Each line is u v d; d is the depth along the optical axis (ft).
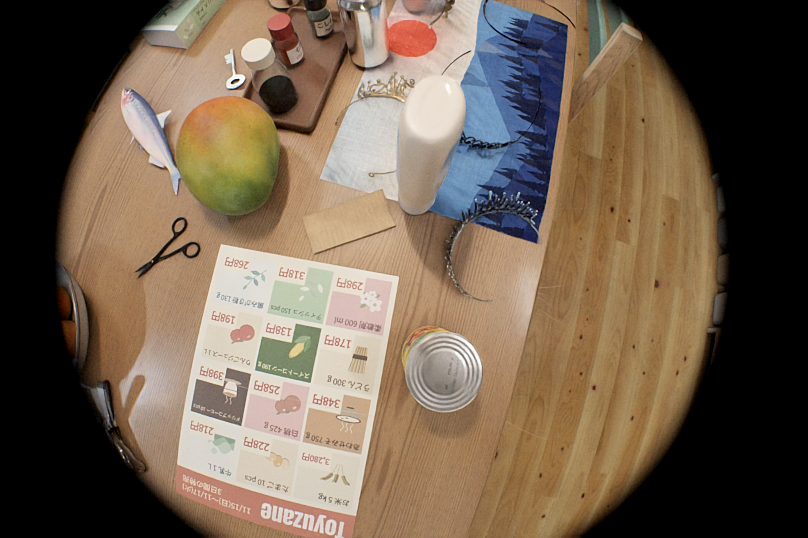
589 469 3.171
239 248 1.320
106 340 1.241
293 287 1.289
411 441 1.177
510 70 1.498
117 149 1.427
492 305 1.278
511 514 3.090
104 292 1.284
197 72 1.509
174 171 1.374
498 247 1.325
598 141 3.957
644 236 3.703
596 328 3.488
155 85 1.501
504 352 1.242
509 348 1.245
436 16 1.568
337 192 1.372
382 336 1.252
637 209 3.774
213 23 1.581
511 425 3.289
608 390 3.347
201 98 1.475
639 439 3.219
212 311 1.269
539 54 1.521
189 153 1.024
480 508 3.111
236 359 1.232
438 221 1.347
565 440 3.247
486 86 1.473
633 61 4.269
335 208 1.343
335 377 1.221
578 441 3.241
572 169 3.871
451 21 1.561
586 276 3.606
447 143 0.734
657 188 3.834
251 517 1.106
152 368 1.223
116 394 1.195
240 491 1.128
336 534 1.098
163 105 1.472
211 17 1.586
